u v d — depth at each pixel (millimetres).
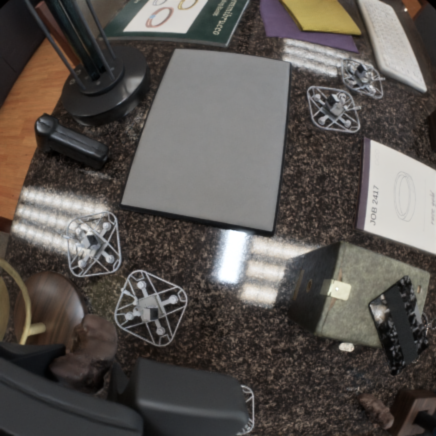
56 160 384
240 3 432
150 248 352
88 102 363
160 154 360
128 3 450
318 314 225
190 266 346
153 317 299
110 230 358
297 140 375
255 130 362
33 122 1273
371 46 419
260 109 369
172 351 325
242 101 372
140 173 356
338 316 217
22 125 1276
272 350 322
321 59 408
